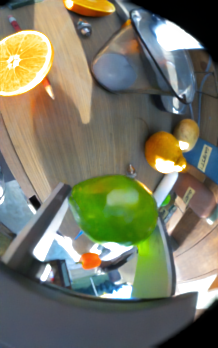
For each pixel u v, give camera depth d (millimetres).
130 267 600
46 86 83
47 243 52
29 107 97
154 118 129
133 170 160
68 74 82
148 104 114
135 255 727
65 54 65
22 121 104
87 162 152
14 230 1555
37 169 141
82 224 54
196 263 157
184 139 114
